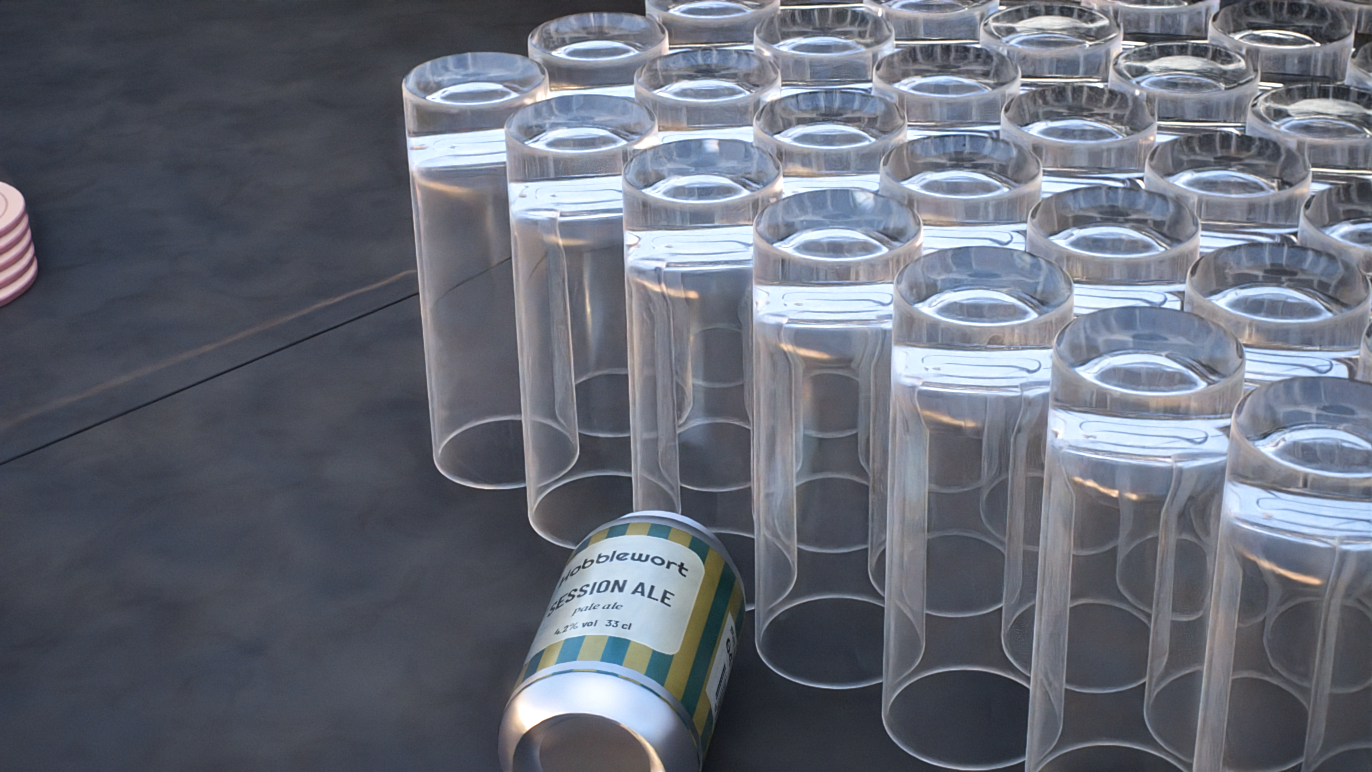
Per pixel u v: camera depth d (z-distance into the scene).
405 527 0.915
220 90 1.337
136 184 1.221
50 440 0.985
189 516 0.927
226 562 0.897
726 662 0.767
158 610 0.869
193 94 1.333
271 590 0.879
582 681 0.713
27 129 1.294
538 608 0.863
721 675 0.759
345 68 1.362
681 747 0.717
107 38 1.420
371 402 1.005
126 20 1.448
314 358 1.043
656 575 0.763
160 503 0.937
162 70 1.369
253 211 1.186
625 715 0.709
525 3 1.452
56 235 1.168
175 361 1.044
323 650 0.843
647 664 0.723
